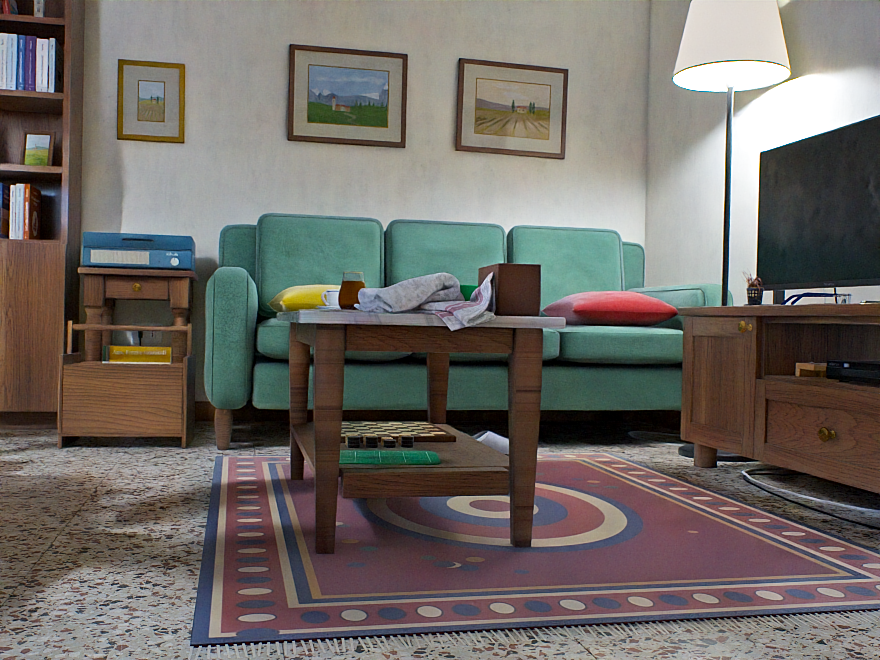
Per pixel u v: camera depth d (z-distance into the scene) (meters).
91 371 2.956
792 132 3.110
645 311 3.285
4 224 3.413
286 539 1.788
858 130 2.433
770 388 2.427
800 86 3.071
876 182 2.360
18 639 1.224
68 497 2.171
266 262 3.586
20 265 3.334
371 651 1.210
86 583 1.484
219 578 1.512
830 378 2.259
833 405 2.171
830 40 2.920
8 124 3.598
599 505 2.197
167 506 2.095
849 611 1.421
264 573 1.547
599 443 3.386
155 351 3.199
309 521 1.951
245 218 3.827
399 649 1.220
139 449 2.967
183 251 3.368
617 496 2.318
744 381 2.551
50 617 1.315
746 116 3.394
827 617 1.398
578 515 2.077
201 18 3.775
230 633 1.251
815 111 2.989
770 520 2.071
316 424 1.671
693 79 3.279
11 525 1.874
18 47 3.364
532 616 1.353
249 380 2.991
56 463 2.655
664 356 3.257
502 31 4.057
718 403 2.701
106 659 1.160
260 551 1.692
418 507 2.124
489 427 3.819
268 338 2.955
